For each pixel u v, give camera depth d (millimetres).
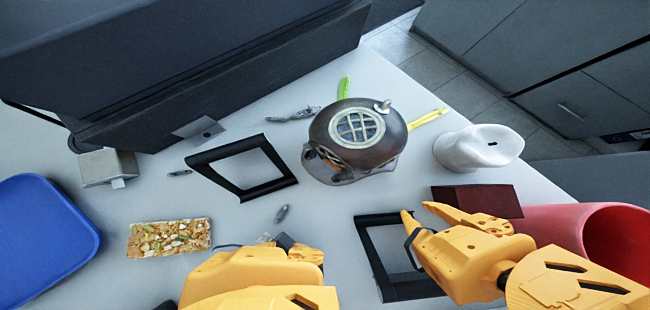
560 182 991
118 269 252
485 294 132
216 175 229
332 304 84
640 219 219
